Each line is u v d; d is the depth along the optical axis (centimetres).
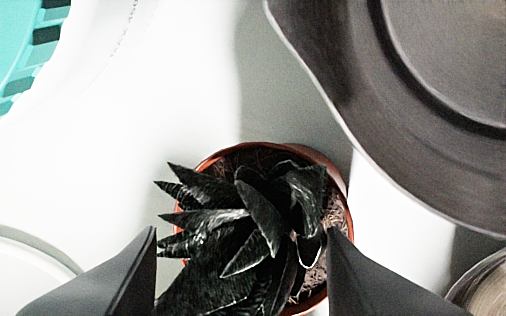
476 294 32.5
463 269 32.7
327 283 27.4
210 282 27.1
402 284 22.7
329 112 32.7
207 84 33.5
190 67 33.5
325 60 18.1
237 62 33.1
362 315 21.8
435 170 19.1
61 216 35.9
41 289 36.8
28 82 25.6
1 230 36.7
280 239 27.1
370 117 18.8
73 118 35.0
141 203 35.0
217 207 27.8
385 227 33.0
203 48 33.3
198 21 33.1
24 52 23.8
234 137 33.7
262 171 29.4
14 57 23.8
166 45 33.6
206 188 26.9
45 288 36.7
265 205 25.6
